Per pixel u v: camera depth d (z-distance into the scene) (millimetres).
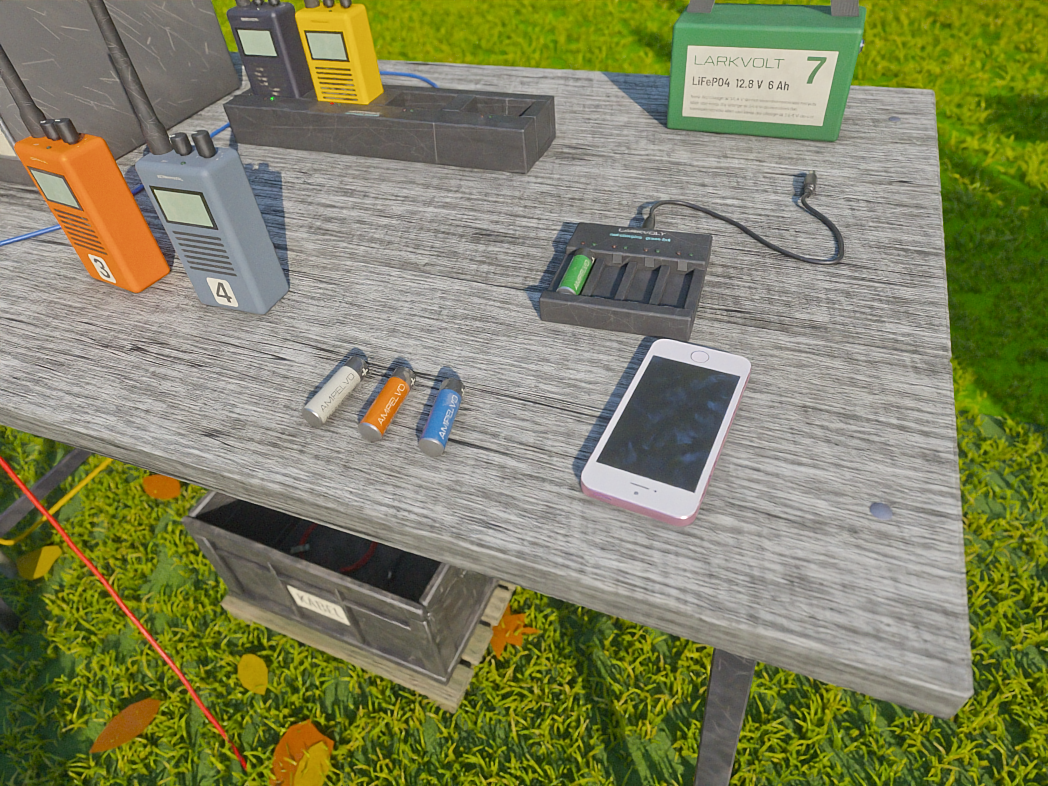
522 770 928
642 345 425
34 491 1147
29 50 598
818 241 492
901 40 2793
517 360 424
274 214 587
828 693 978
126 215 484
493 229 540
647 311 418
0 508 1383
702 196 552
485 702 1028
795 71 573
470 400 401
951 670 269
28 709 1071
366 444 382
